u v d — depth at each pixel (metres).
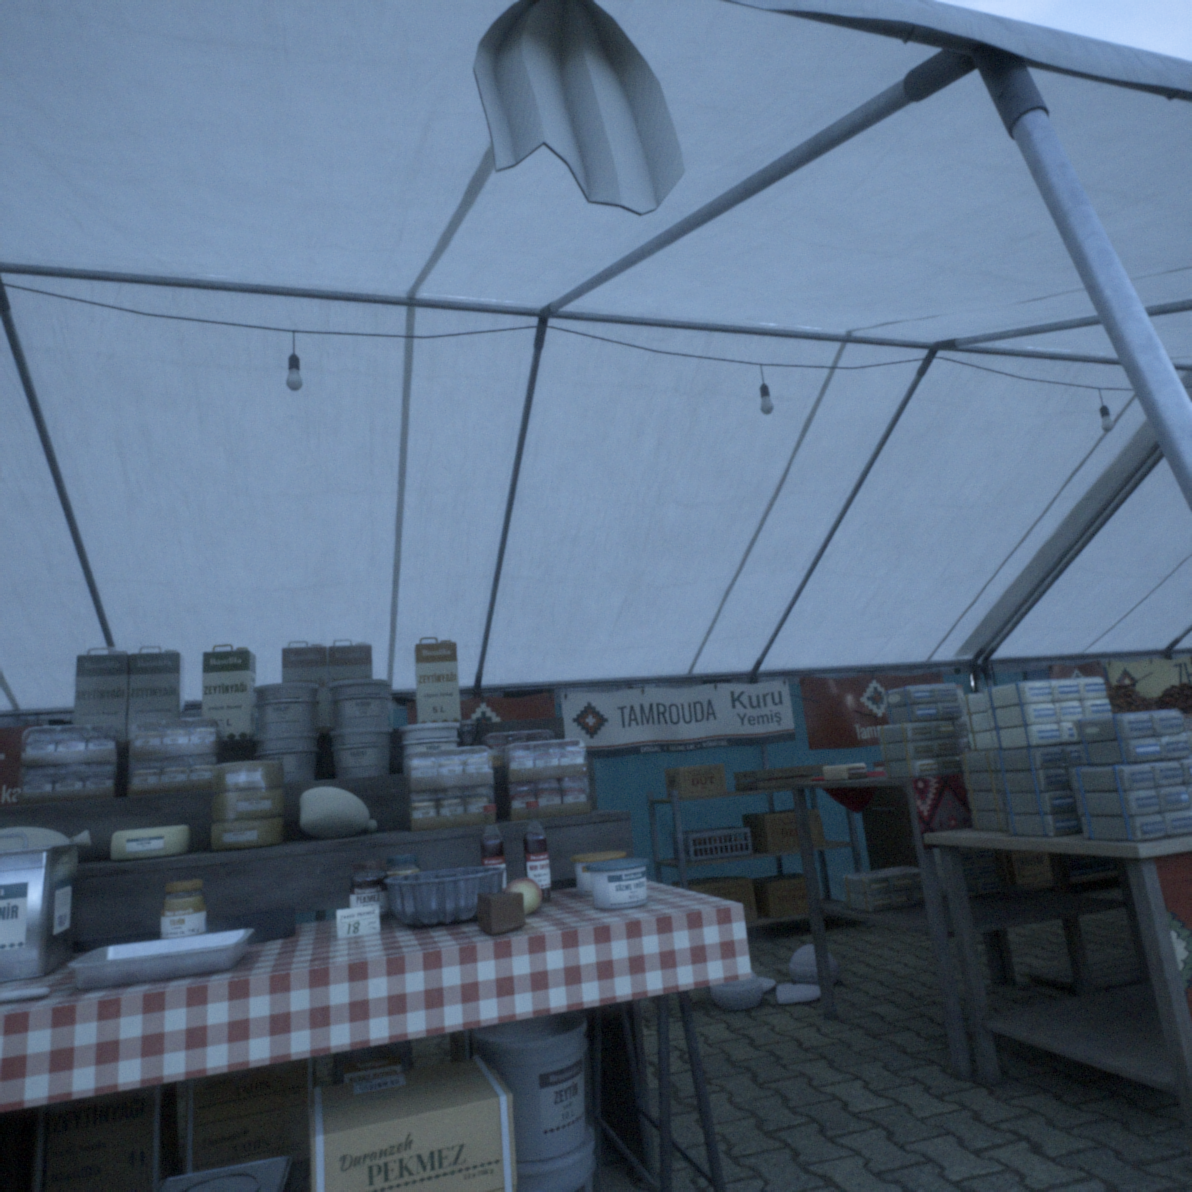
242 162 1.661
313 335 3.370
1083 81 1.310
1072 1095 2.389
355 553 4.284
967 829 2.743
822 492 4.754
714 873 5.553
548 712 5.409
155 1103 2.336
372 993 1.440
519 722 2.890
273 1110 2.430
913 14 1.003
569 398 3.875
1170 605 6.567
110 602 4.175
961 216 1.936
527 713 5.364
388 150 1.634
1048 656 6.729
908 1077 2.639
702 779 4.990
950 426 4.547
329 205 1.973
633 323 3.601
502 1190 1.501
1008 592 5.972
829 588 5.424
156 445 3.560
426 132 1.547
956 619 6.076
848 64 1.292
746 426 4.205
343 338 3.407
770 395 4.113
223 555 4.057
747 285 2.751
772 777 5.101
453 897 1.721
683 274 2.731
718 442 4.225
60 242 2.586
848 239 2.137
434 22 1.168
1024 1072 2.587
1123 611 6.438
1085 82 1.313
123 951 1.572
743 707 5.805
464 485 4.121
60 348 3.194
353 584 4.438
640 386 3.903
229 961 1.465
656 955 1.596
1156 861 2.044
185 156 1.654
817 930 3.356
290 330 3.147
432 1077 1.677
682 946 1.615
